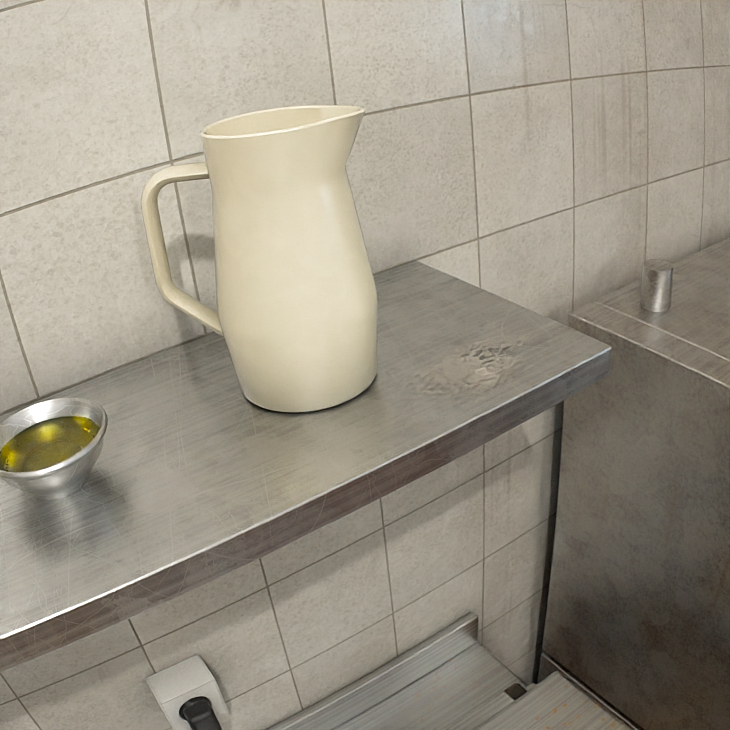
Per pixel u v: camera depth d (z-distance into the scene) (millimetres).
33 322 520
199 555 380
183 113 526
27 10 427
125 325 565
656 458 746
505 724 713
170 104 518
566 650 1020
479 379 500
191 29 502
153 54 494
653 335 729
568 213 804
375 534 817
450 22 624
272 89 559
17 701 625
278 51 548
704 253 909
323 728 889
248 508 408
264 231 430
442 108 656
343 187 446
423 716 906
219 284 469
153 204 456
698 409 673
